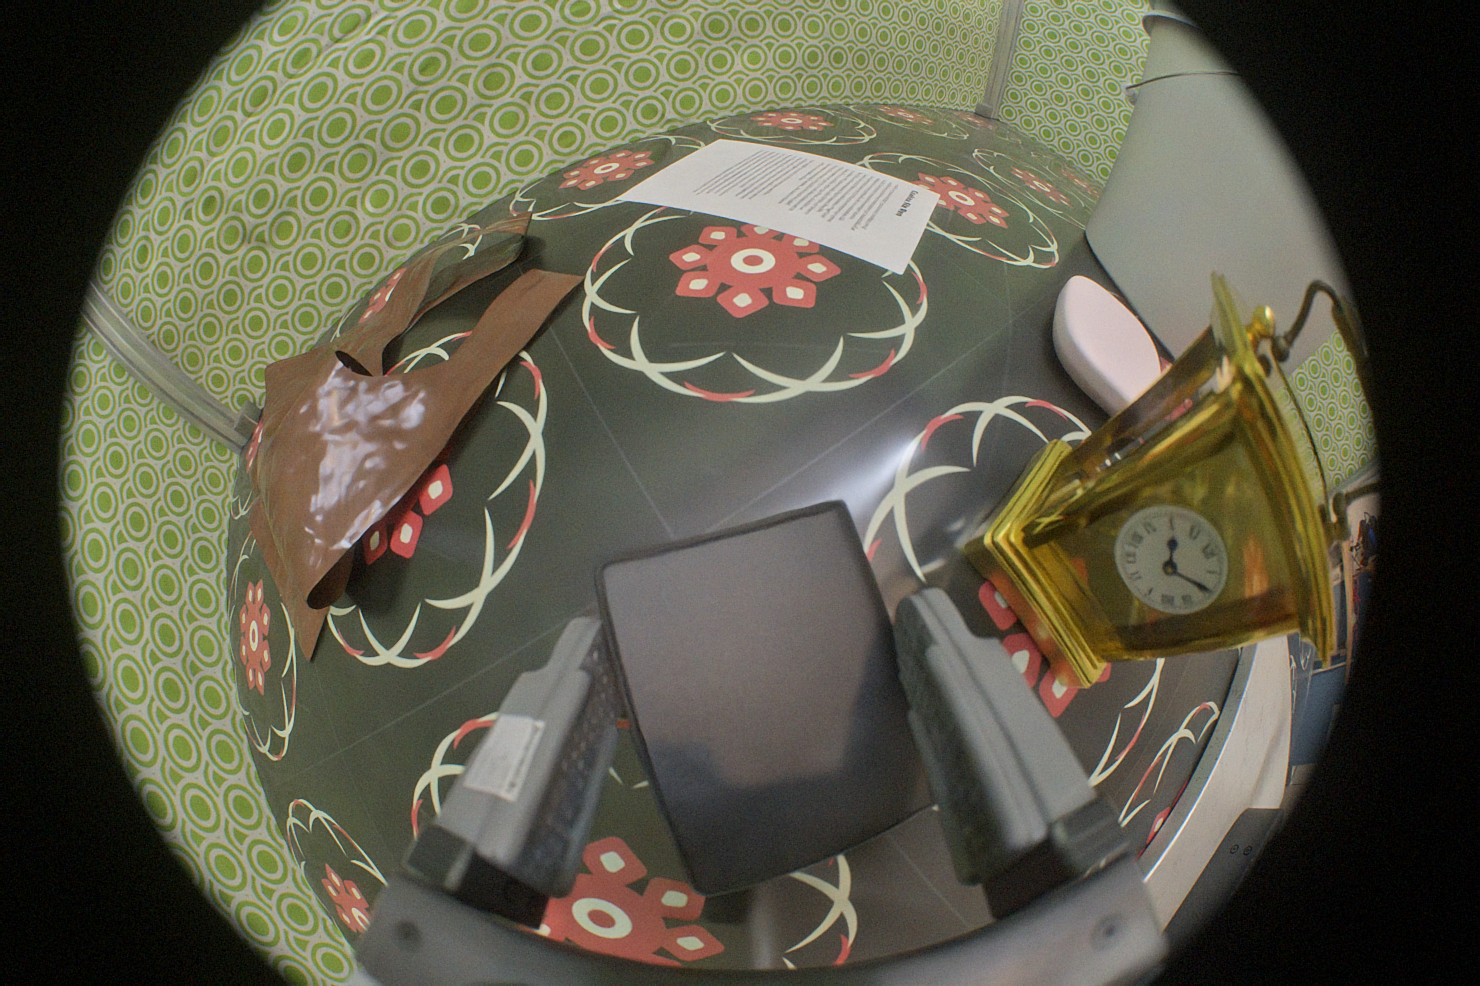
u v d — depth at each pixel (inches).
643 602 3.75
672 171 9.51
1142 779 2.43
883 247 7.28
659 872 3.31
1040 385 5.67
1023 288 6.76
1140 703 3.15
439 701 4.34
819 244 7.40
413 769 3.83
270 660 4.42
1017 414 5.46
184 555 3.49
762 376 6.03
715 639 3.65
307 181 4.53
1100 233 6.92
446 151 7.63
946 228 7.71
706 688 3.43
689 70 9.42
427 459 5.65
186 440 4.32
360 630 4.79
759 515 5.17
